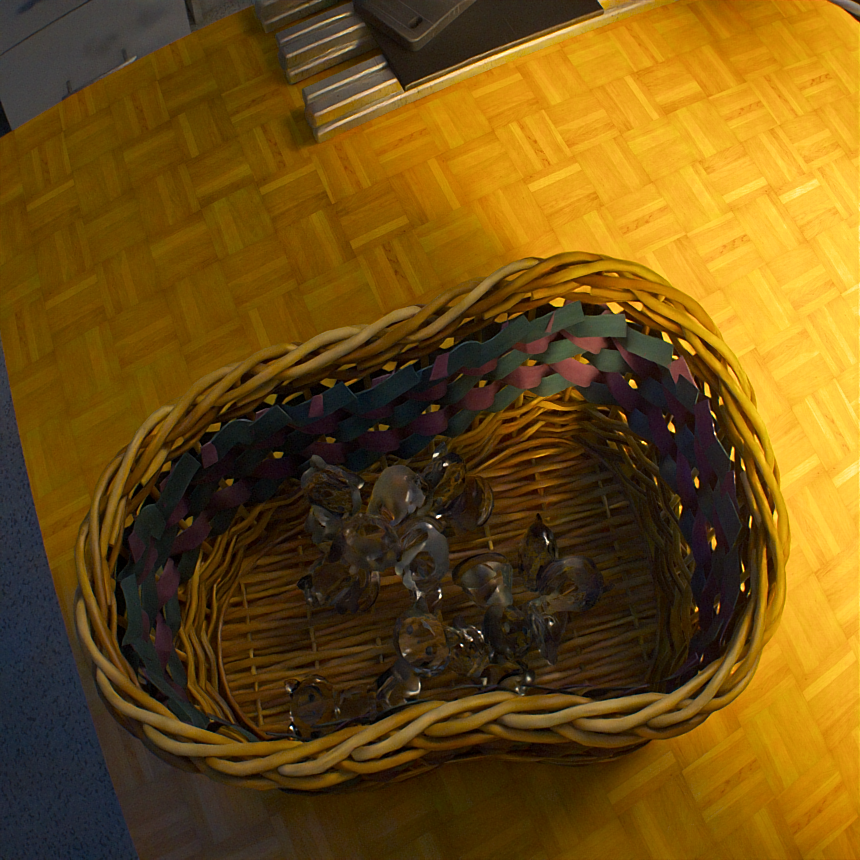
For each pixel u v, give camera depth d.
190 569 0.532
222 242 0.675
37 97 1.610
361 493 0.583
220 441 0.482
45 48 1.539
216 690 0.539
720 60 0.761
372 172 0.702
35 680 1.356
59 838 1.251
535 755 0.497
